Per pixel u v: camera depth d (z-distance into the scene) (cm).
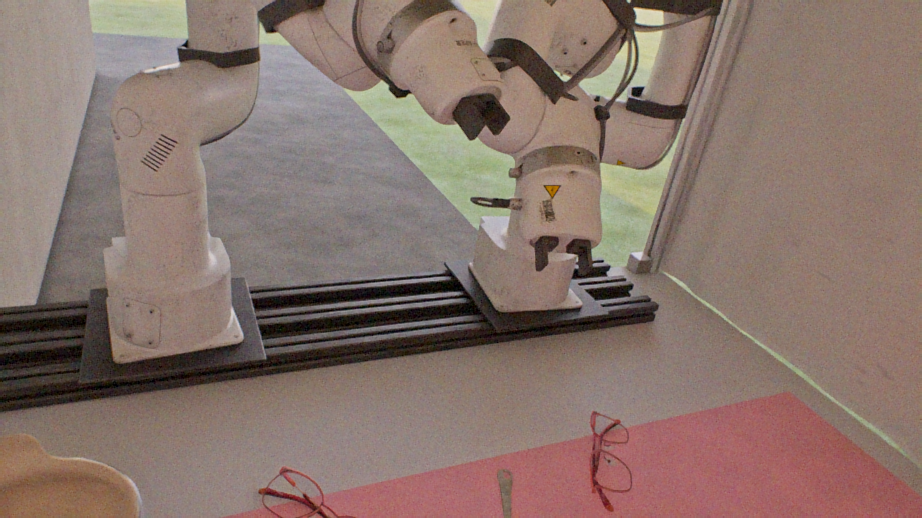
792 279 87.5
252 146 372.0
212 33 65.7
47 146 247.4
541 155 54.8
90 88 413.2
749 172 92.6
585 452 67.5
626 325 92.0
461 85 44.6
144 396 65.9
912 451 74.1
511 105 53.6
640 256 107.5
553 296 85.1
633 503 62.1
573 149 54.6
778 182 88.5
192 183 62.2
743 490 65.8
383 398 70.8
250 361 67.8
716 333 93.6
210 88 62.4
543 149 55.0
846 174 79.7
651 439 70.8
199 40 66.4
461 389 74.0
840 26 79.1
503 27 55.0
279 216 294.3
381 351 76.3
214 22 65.3
